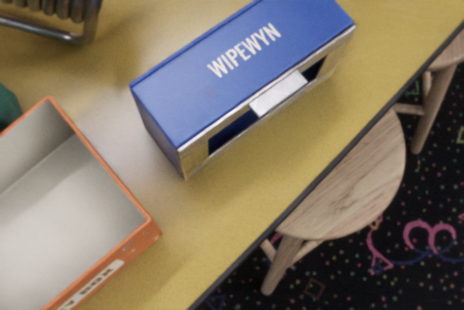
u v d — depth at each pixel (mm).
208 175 523
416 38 566
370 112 544
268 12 444
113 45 554
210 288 497
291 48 436
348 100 546
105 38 556
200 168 510
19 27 530
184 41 557
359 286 1226
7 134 430
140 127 533
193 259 503
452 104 1343
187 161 454
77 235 503
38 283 490
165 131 416
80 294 442
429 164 1302
